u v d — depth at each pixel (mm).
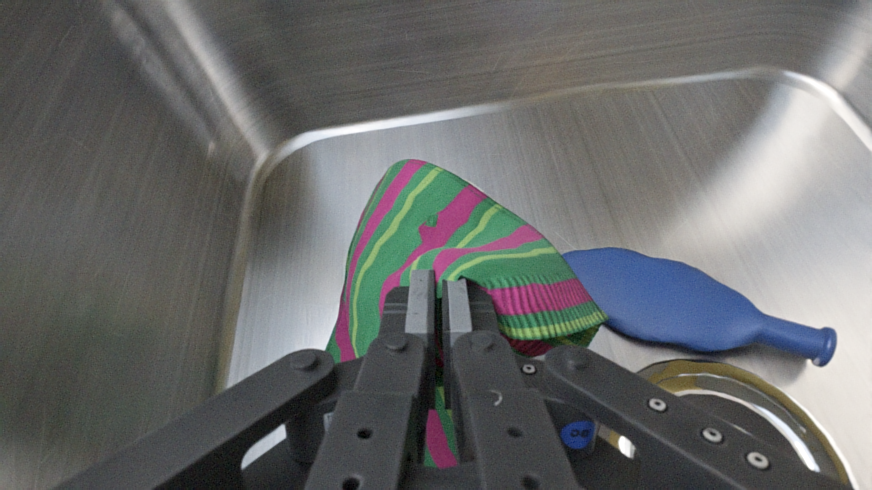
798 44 276
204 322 220
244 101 270
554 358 97
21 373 132
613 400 85
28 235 141
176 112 226
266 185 286
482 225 165
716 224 237
